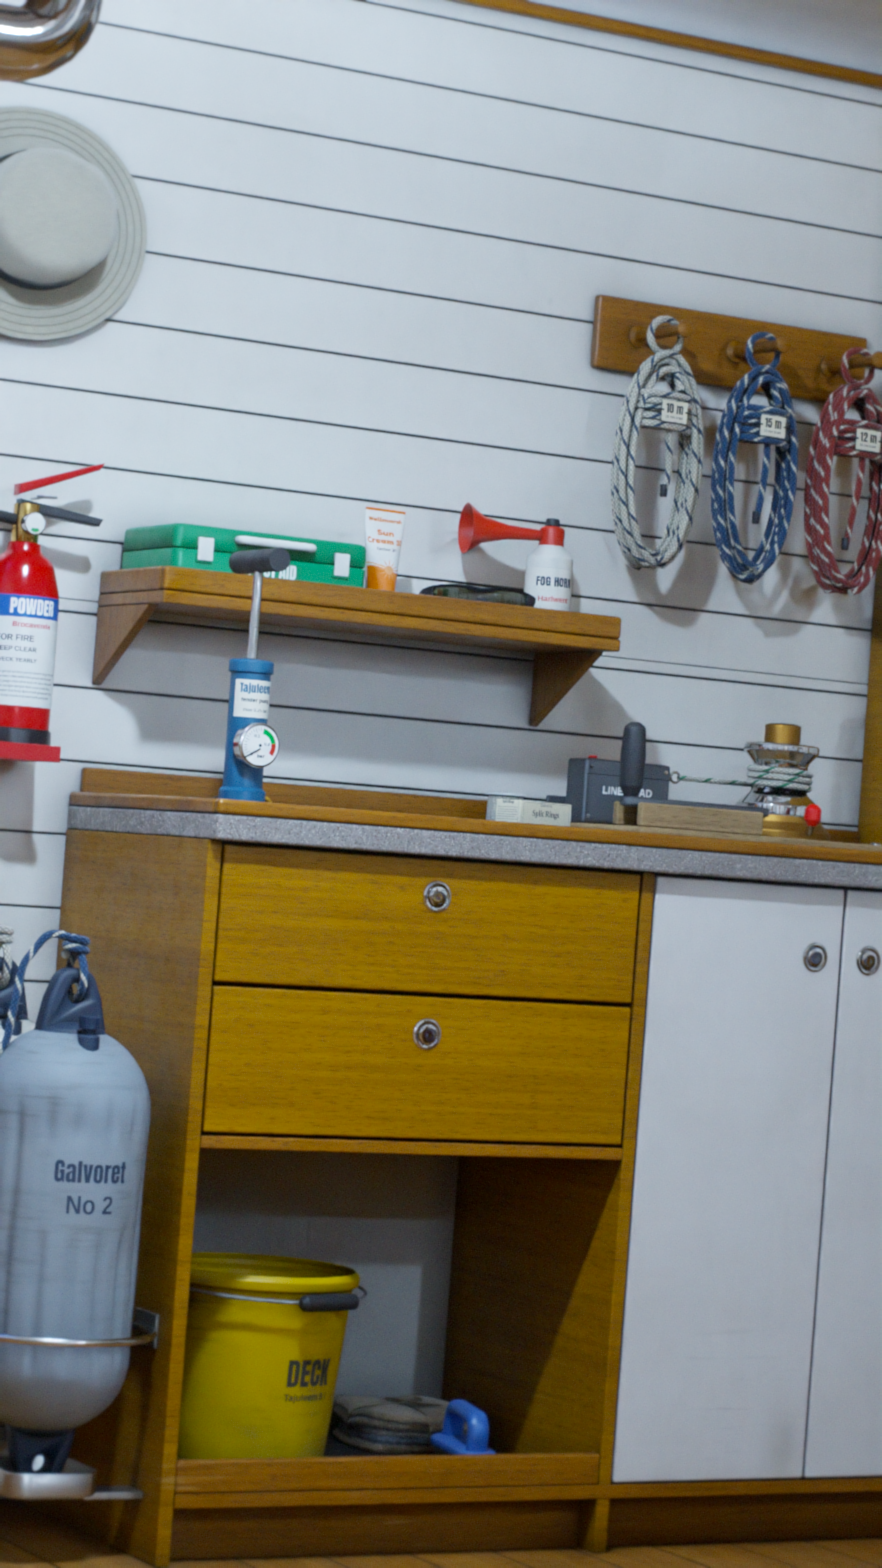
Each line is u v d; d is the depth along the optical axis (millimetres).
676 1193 4603
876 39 5194
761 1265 4668
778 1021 4674
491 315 4934
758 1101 4661
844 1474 4737
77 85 4634
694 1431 4623
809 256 5184
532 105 4965
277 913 4324
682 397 4940
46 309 4594
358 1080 4380
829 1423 4724
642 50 5043
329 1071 4361
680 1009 4601
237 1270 4634
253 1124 4313
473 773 4933
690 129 5083
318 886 4350
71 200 4517
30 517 4503
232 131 4741
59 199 4510
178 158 4705
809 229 5184
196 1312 4435
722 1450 4644
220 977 4289
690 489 4963
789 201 5166
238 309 4750
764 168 5145
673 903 4593
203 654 4735
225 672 4751
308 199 4797
